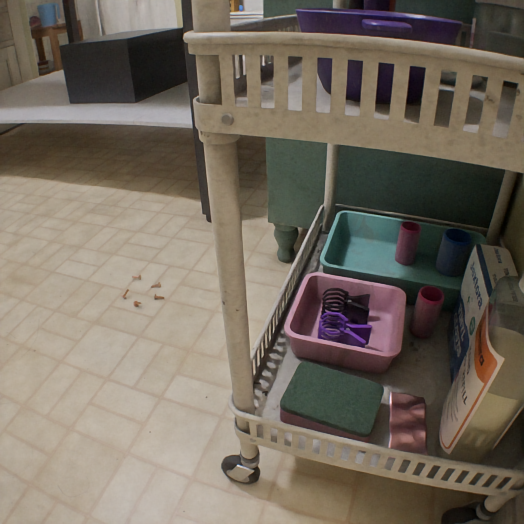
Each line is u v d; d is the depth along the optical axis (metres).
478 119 0.226
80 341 0.680
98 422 0.548
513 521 0.340
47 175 1.305
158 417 0.559
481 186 0.622
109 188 1.189
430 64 0.157
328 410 0.381
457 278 0.589
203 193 0.959
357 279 0.545
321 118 0.187
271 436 0.393
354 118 0.182
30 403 0.568
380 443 0.382
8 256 0.902
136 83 1.094
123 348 0.668
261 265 0.856
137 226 0.998
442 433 0.354
